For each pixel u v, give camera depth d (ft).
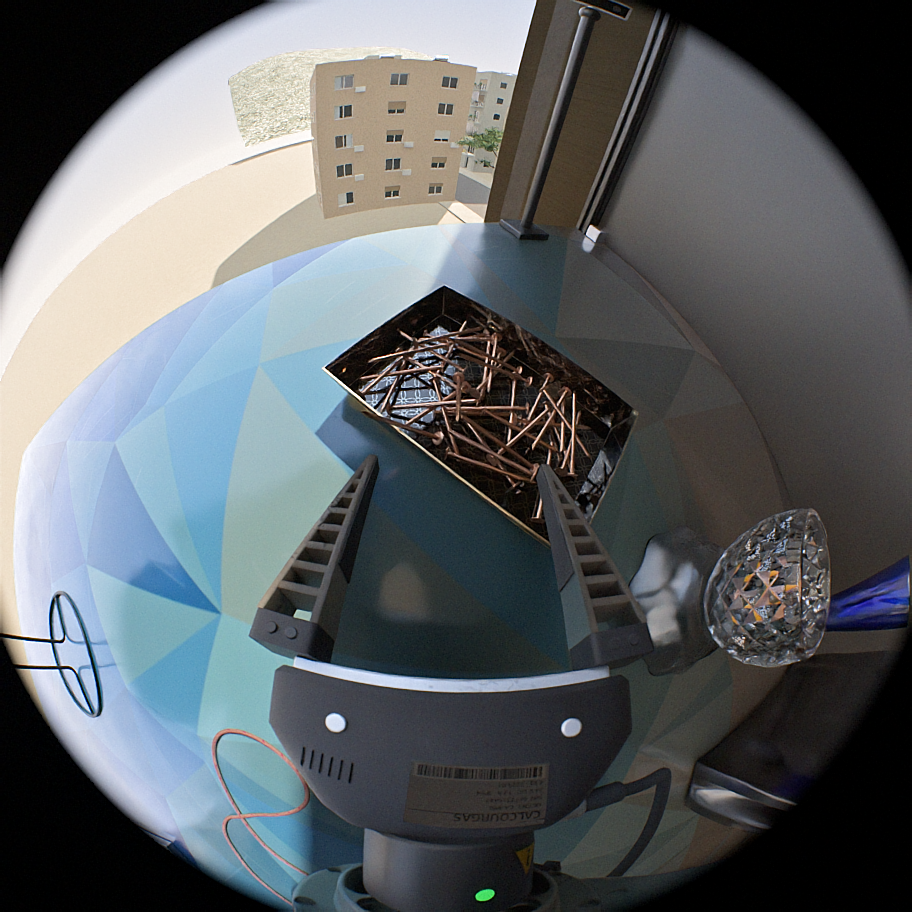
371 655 0.482
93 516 0.420
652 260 1.184
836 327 0.357
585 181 1.529
